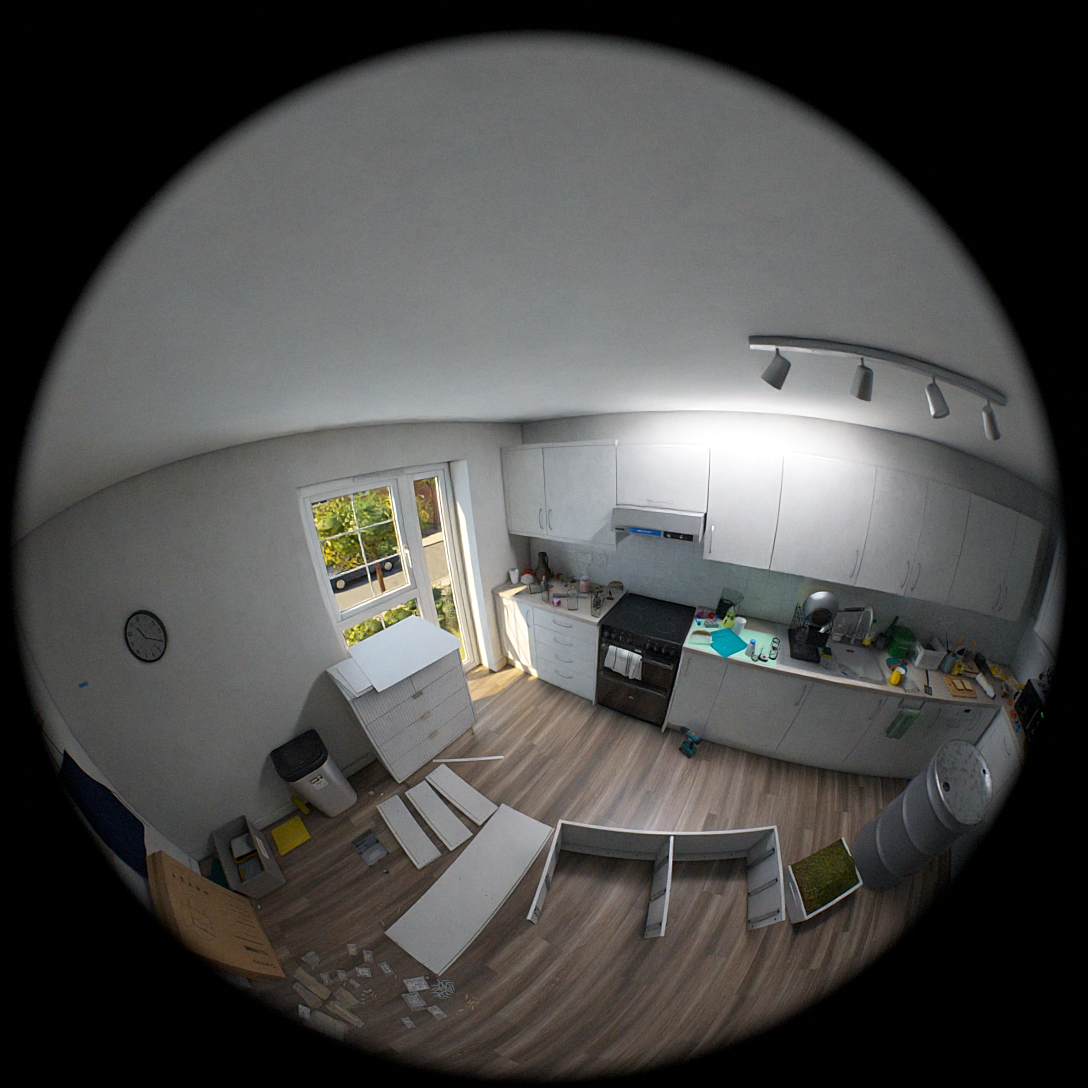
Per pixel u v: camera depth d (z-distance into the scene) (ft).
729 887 2.728
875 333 0.800
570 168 0.416
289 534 4.452
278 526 4.257
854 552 3.882
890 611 4.026
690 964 1.450
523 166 0.407
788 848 2.961
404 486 7.056
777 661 4.842
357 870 3.356
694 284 1.077
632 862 3.815
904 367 0.866
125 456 1.156
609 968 1.759
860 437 3.787
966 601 2.001
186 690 2.762
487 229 0.729
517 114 0.192
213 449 2.944
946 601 2.436
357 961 1.370
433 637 6.156
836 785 3.722
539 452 7.683
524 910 3.046
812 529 4.371
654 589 7.992
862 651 4.369
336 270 0.747
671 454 5.732
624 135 0.251
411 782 5.769
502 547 9.240
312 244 0.526
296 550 4.603
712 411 5.726
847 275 0.497
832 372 1.760
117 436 0.762
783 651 5.086
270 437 3.755
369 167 0.283
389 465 5.904
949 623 2.744
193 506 2.893
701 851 3.542
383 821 4.645
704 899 2.673
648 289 1.216
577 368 3.006
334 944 1.546
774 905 1.643
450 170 0.388
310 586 4.908
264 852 2.652
